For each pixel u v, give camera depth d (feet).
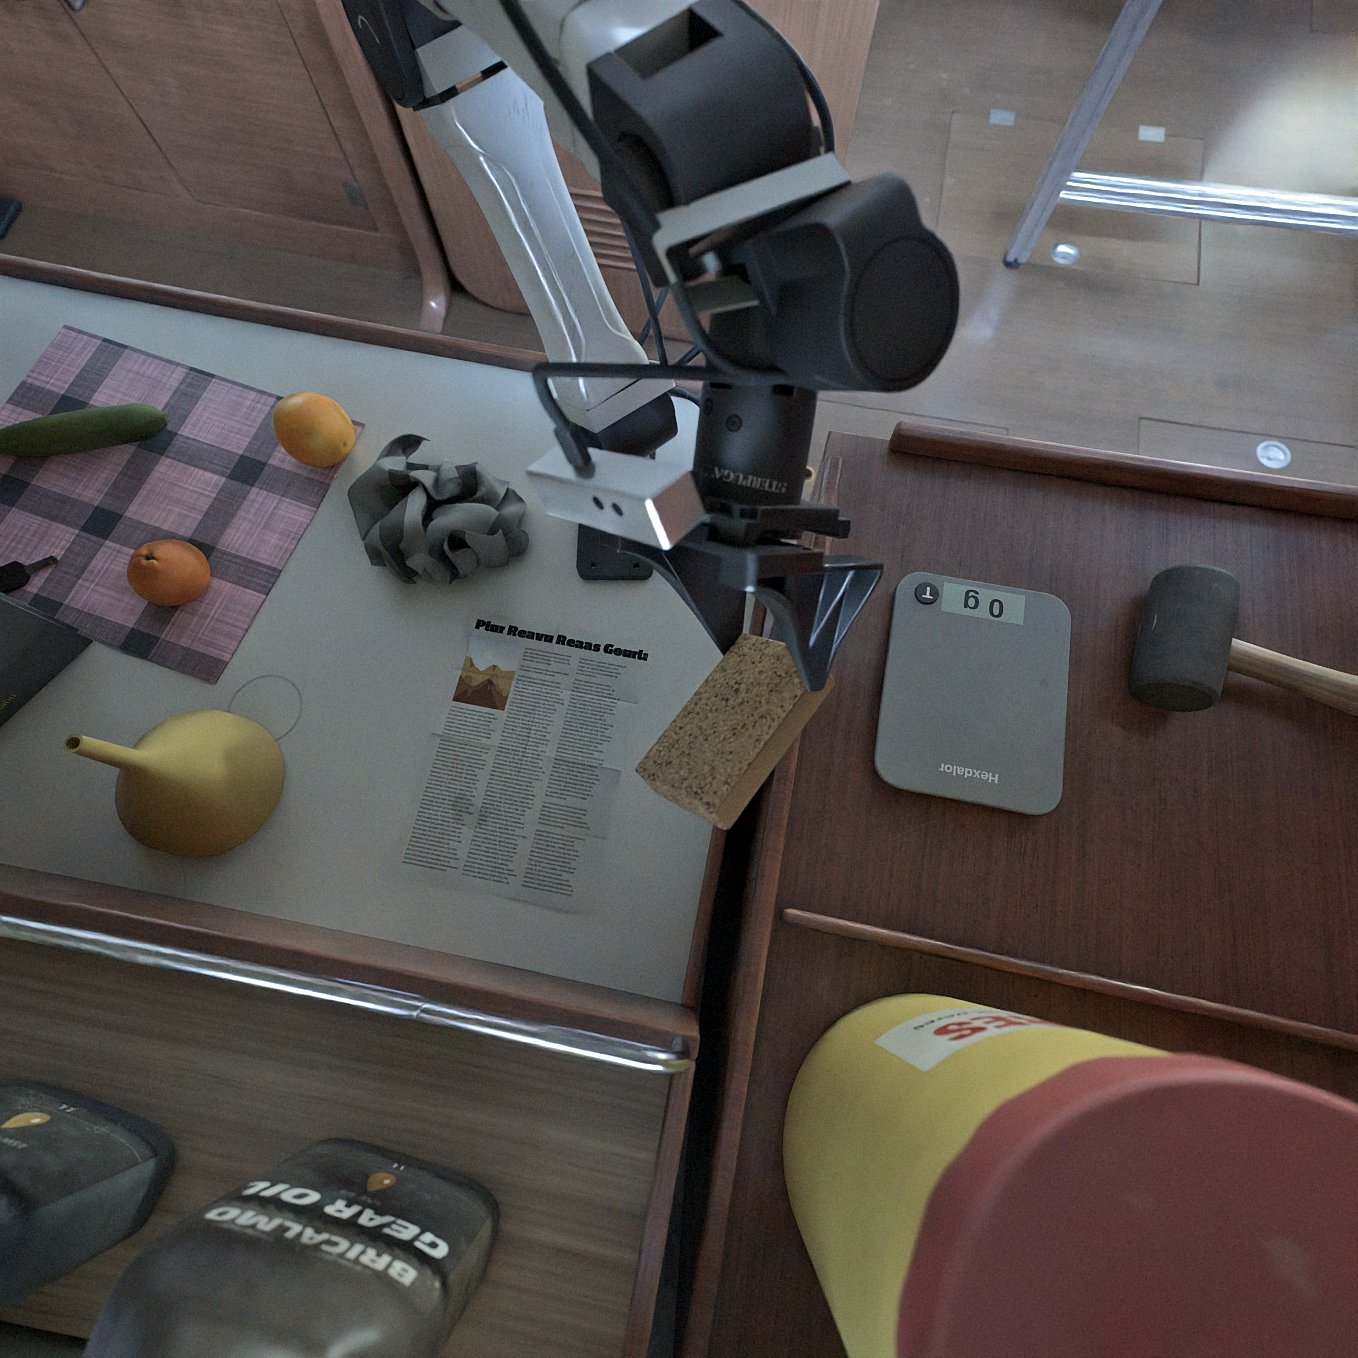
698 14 1.044
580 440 1.087
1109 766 1.854
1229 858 1.788
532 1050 1.523
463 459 2.472
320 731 2.198
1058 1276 0.705
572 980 1.959
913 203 0.925
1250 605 1.979
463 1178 1.423
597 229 5.200
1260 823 1.812
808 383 1.087
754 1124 1.627
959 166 6.580
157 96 5.297
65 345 2.600
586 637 2.279
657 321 1.845
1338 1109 0.745
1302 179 6.478
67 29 5.012
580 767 2.158
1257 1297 0.701
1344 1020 1.686
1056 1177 0.727
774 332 1.058
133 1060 1.526
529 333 6.095
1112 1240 0.713
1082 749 1.867
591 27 1.042
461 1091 1.502
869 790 1.840
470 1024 1.191
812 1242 1.246
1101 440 5.754
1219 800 1.829
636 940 2.019
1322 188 6.446
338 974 1.476
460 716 2.206
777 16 3.870
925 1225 0.783
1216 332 6.036
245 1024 1.542
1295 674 1.811
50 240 6.375
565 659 2.258
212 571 2.347
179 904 1.879
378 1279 1.026
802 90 1.033
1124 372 5.935
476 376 2.569
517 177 1.609
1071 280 6.206
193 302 2.615
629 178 0.987
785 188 1.007
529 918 2.038
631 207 1.002
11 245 6.358
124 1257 1.430
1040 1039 1.003
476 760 2.167
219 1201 1.133
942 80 6.876
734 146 1.018
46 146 5.905
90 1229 1.273
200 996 1.559
